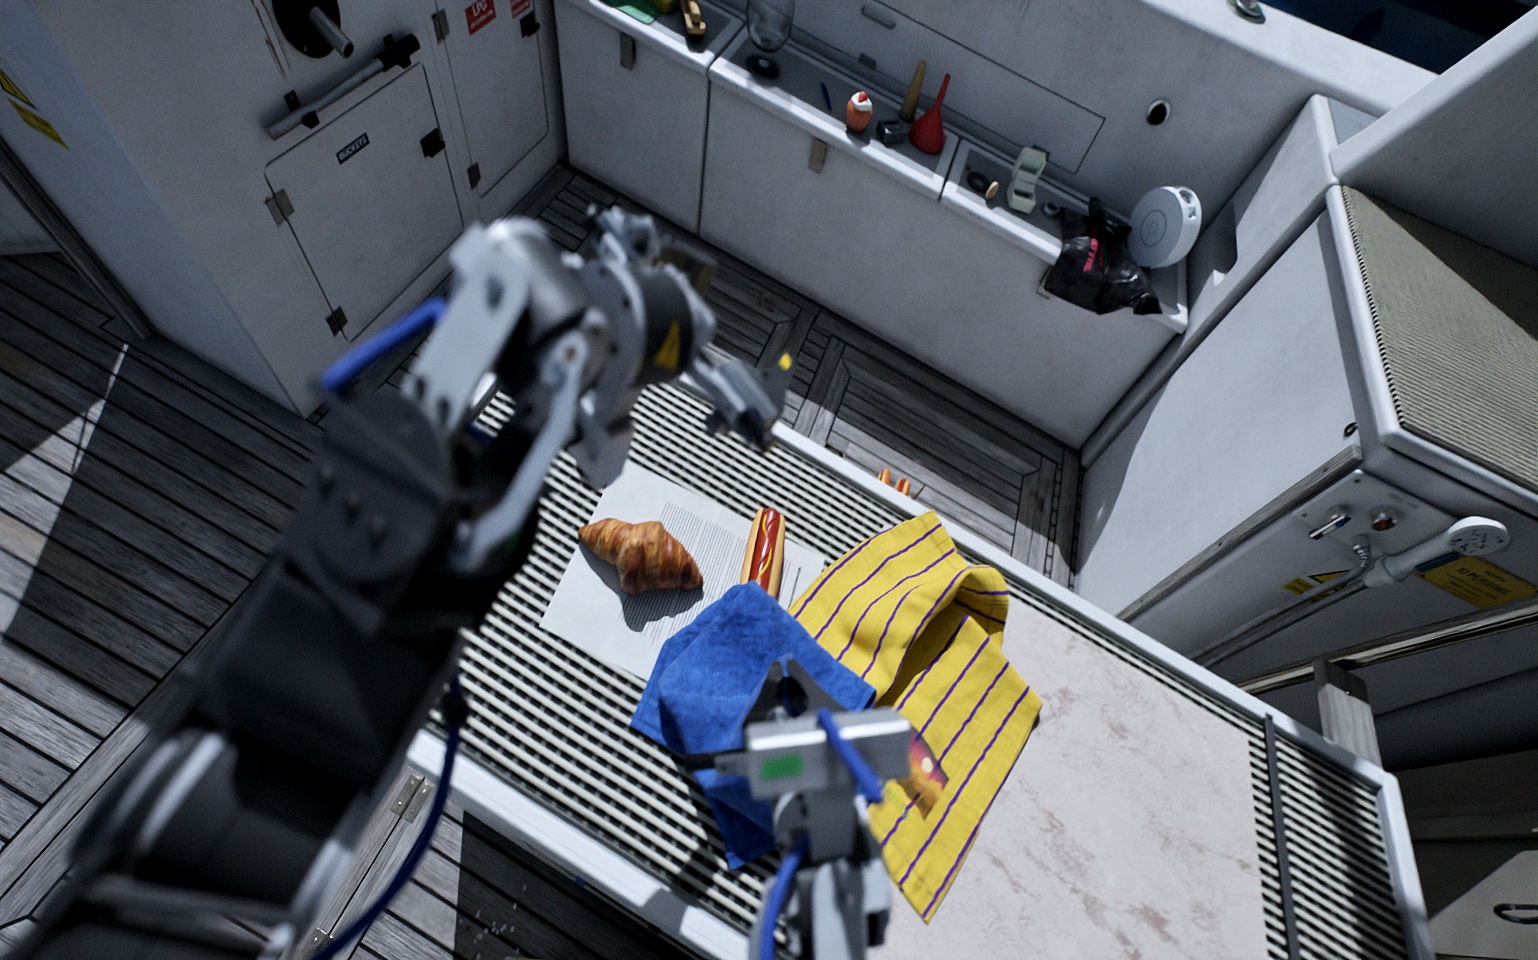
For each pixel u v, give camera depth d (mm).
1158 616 1356
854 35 1761
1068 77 1619
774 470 818
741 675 659
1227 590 1231
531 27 1727
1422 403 954
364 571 229
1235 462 1252
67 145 1087
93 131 1020
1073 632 800
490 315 242
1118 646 805
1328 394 1085
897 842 632
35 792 1089
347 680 241
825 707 473
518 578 680
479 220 1830
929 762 668
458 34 1530
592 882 605
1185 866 687
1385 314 1053
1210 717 781
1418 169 1212
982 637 737
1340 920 701
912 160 1667
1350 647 1054
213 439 1423
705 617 682
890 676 687
